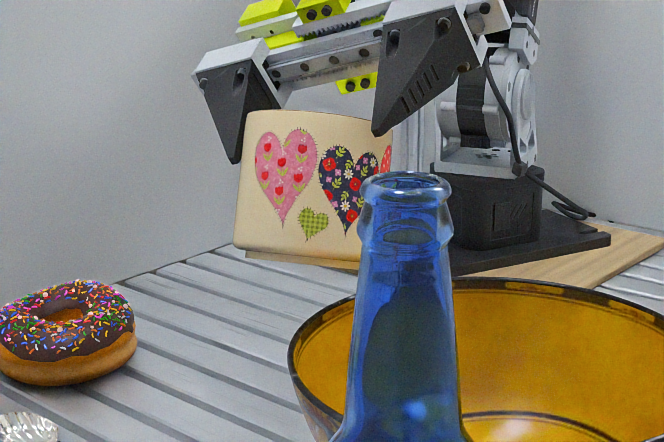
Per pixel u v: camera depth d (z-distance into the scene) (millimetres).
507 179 856
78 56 781
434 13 496
